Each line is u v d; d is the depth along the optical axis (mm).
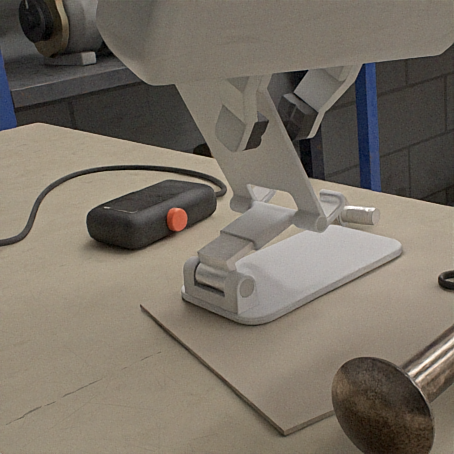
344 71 356
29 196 682
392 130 2526
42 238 566
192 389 340
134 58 265
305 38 308
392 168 2565
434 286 404
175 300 426
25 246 554
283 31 297
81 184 701
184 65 274
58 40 1427
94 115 1832
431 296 393
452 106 2703
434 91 2623
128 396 341
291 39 303
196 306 415
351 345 355
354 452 285
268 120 345
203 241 519
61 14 1397
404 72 2507
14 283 487
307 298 399
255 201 432
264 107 360
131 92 1883
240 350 363
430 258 439
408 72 2519
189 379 349
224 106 345
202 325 393
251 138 346
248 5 276
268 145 381
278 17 290
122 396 342
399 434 261
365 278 424
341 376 276
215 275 395
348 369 273
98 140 879
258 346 364
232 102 333
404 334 359
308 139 2197
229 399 329
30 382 364
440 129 2686
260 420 312
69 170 758
